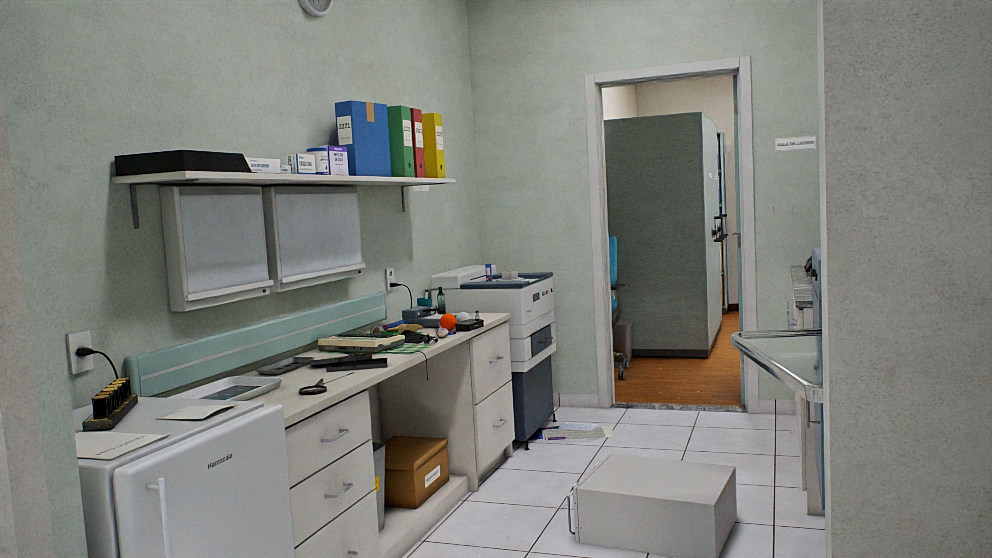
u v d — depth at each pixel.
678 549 2.961
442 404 3.767
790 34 4.538
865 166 0.929
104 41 2.374
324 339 3.306
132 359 2.410
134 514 1.658
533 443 4.465
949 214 0.905
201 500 1.845
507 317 4.125
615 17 4.856
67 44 2.250
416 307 3.935
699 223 6.395
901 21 0.901
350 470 2.628
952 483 0.934
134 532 1.660
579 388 5.184
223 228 2.763
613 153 6.566
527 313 4.318
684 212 6.425
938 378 0.927
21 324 1.489
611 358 5.180
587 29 4.920
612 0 4.851
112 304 2.383
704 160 6.421
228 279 2.783
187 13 2.711
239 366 2.882
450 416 3.760
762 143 4.650
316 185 3.446
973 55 0.881
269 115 3.137
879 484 0.961
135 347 2.464
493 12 5.109
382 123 3.590
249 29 3.029
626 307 6.666
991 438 0.915
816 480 3.260
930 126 0.902
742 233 4.824
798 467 3.853
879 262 0.935
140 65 2.507
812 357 1.992
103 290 2.352
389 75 4.116
